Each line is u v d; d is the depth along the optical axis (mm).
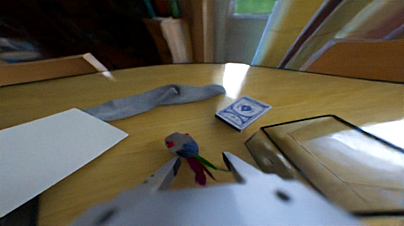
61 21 2735
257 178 80
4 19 2279
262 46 749
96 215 60
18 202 142
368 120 207
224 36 1132
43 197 166
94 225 55
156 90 288
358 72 354
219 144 191
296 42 581
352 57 335
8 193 143
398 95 240
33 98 314
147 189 81
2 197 142
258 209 51
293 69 671
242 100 231
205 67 387
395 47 313
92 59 397
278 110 234
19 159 157
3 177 148
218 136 202
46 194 167
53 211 155
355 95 247
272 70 341
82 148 177
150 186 84
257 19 877
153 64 1793
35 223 146
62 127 184
